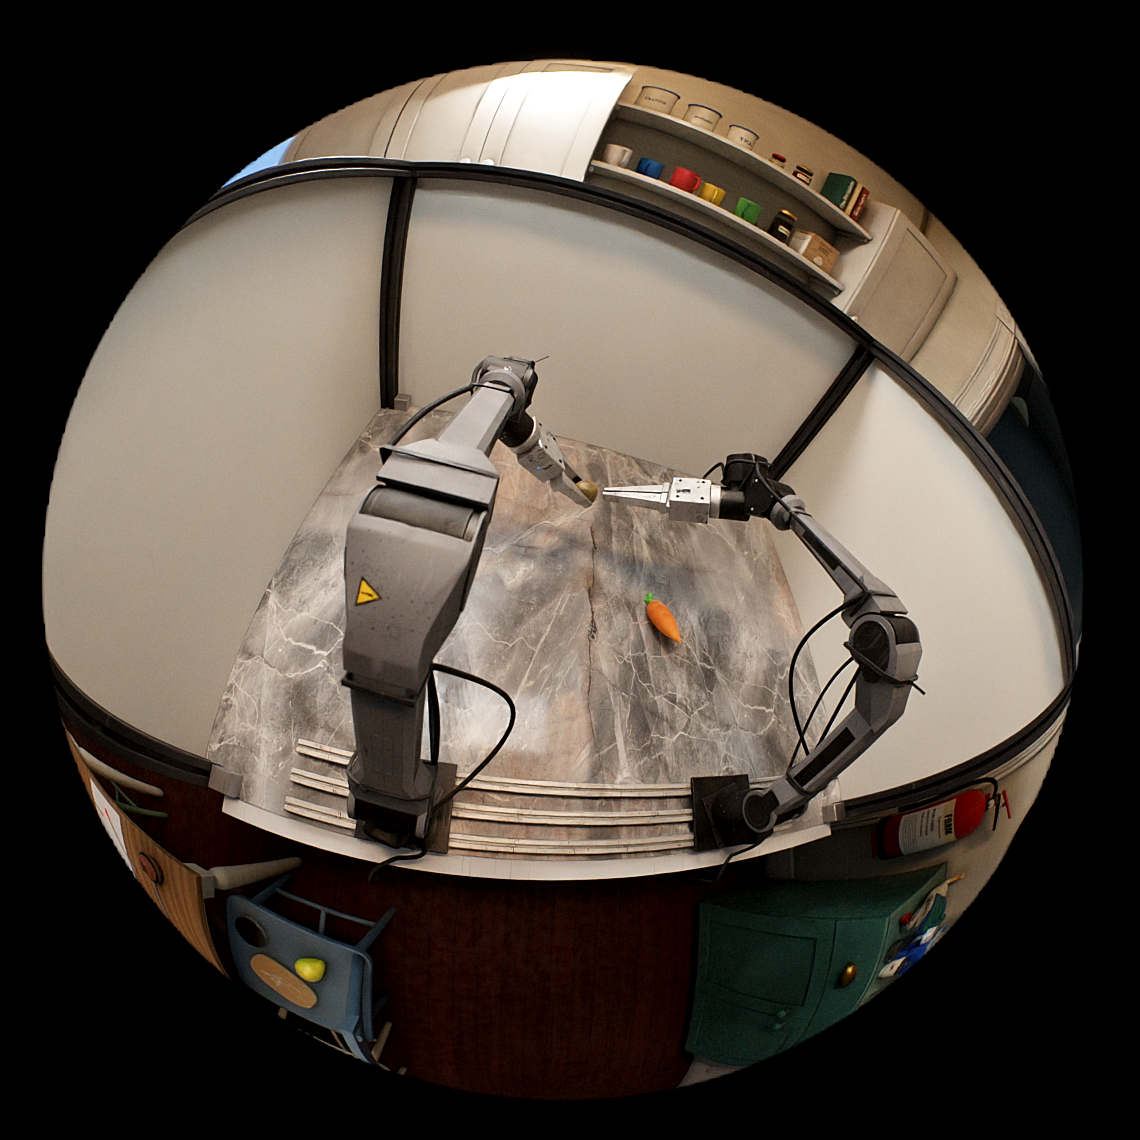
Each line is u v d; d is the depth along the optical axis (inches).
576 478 26.18
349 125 12.99
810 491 35.64
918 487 22.10
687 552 35.02
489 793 18.85
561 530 31.86
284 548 22.86
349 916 26.33
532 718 22.13
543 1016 27.43
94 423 4.27
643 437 39.74
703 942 34.66
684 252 23.12
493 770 19.67
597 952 35.46
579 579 29.37
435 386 34.98
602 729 22.91
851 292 31.62
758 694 27.81
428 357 32.20
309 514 25.51
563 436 40.20
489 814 17.63
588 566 30.40
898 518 24.20
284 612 20.81
